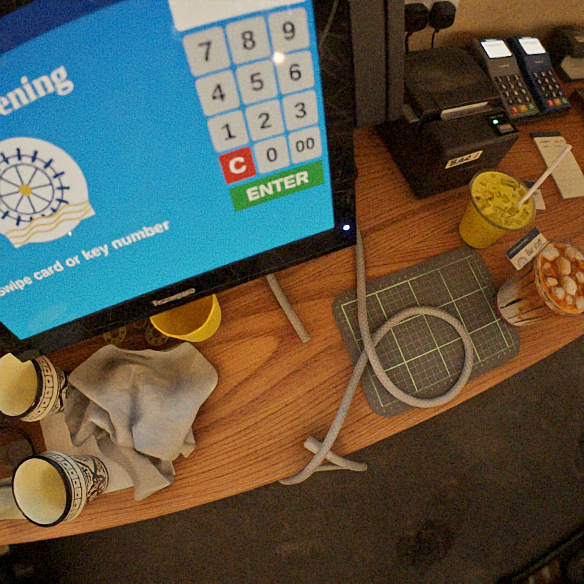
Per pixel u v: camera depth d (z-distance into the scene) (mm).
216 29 204
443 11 535
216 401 459
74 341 353
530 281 394
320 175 313
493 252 521
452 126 443
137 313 356
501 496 1270
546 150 577
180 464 434
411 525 1251
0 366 365
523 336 481
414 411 453
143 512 413
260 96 247
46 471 368
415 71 459
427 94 445
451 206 544
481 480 1296
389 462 1332
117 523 407
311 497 1295
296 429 449
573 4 592
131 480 425
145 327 489
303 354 478
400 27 241
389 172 563
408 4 526
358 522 1261
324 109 269
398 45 252
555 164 374
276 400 460
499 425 1363
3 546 1023
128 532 1239
